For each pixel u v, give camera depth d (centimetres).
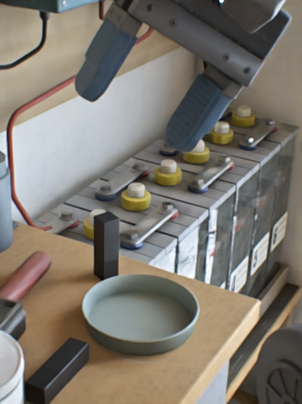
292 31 151.3
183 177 130.0
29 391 68.7
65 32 116.6
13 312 75.4
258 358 44.9
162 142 143.7
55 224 111.1
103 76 47.5
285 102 157.7
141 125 149.0
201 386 74.1
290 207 166.3
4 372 54.2
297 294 167.4
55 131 123.0
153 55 143.7
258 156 139.2
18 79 109.2
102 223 84.5
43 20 101.0
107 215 85.9
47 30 112.4
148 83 147.3
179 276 89.3
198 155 134.2
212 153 139.8
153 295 85.0
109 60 47.1
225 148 142.1
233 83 50.1
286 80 155.7
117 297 84.4
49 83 116.2
